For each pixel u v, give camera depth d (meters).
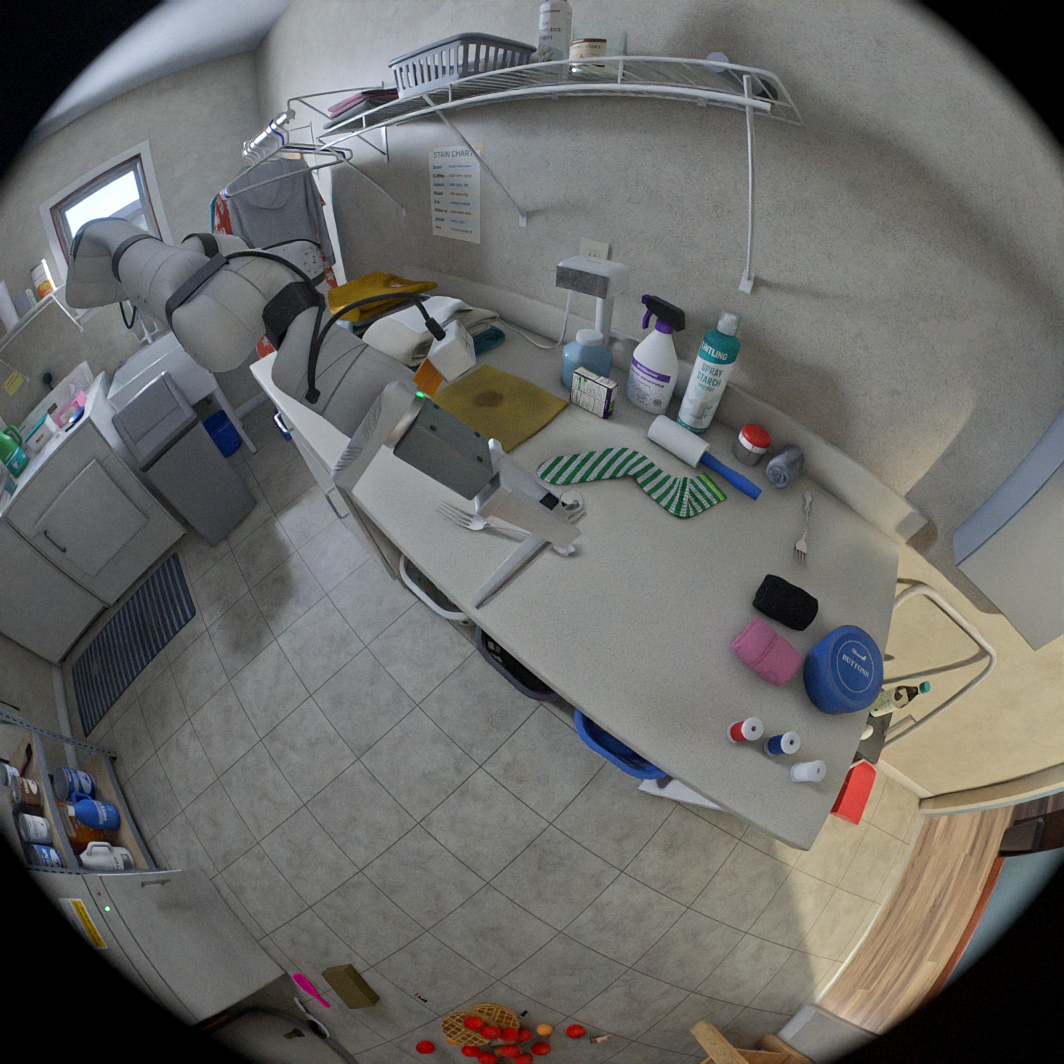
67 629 0.856
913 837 0.625
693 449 0.602
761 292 0.505
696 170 0.425
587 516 0.561
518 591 0.484
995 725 0.410
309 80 0.624
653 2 0.195
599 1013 0.405
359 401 0.248
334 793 0.910
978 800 0.428
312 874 0.693
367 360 0.249
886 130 0.176
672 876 0.778
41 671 0.626
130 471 1.058
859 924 0.436
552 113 0.472
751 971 0.442
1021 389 0.228
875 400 0.463
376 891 0.703
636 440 0.668
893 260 0.309
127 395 1.009
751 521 0.565
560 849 0.862
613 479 0.608
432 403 0.325
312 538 1.540
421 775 0.997
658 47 0.272
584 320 0.784
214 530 1.422
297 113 0.793
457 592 0.479
